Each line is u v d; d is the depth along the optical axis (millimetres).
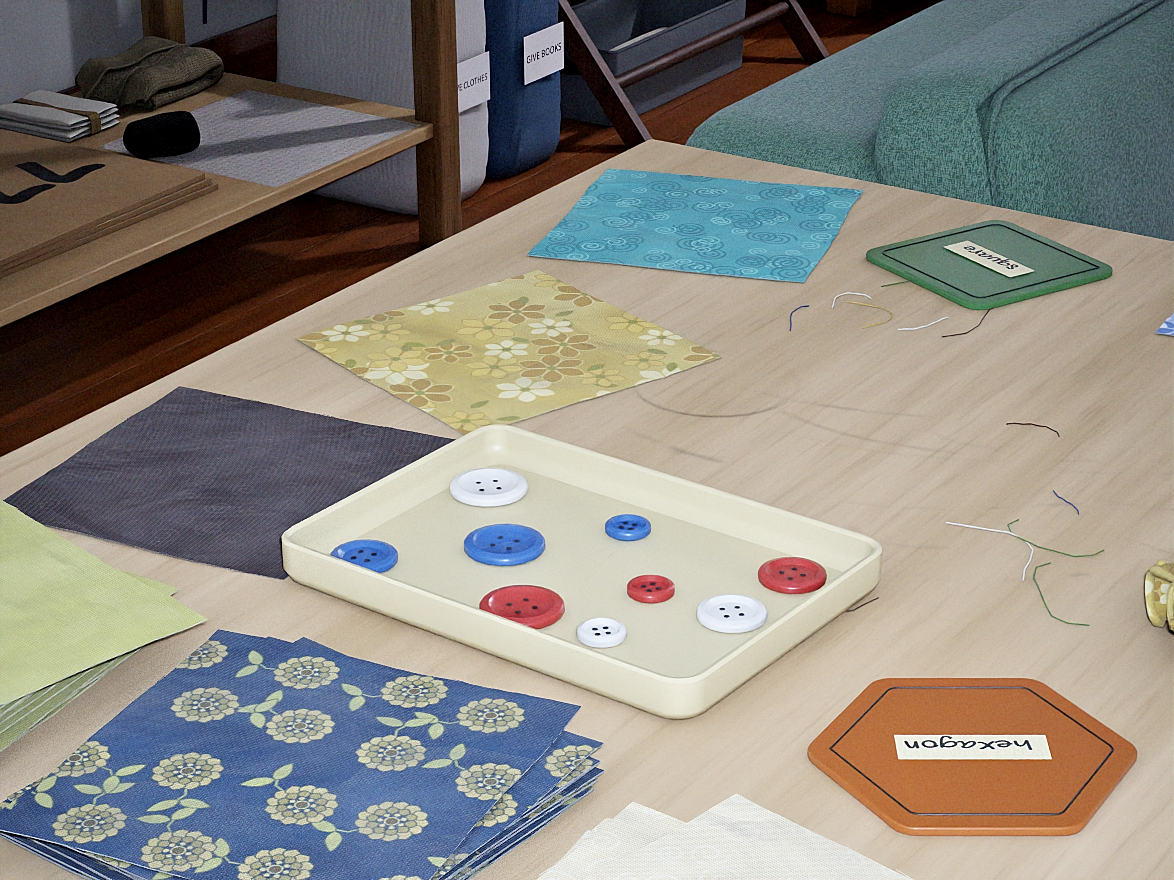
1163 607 869
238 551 932
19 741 818
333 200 3866
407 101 3730
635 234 1216
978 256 1179
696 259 1187
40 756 810
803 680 848
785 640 855
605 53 4113
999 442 1010
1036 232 1217
